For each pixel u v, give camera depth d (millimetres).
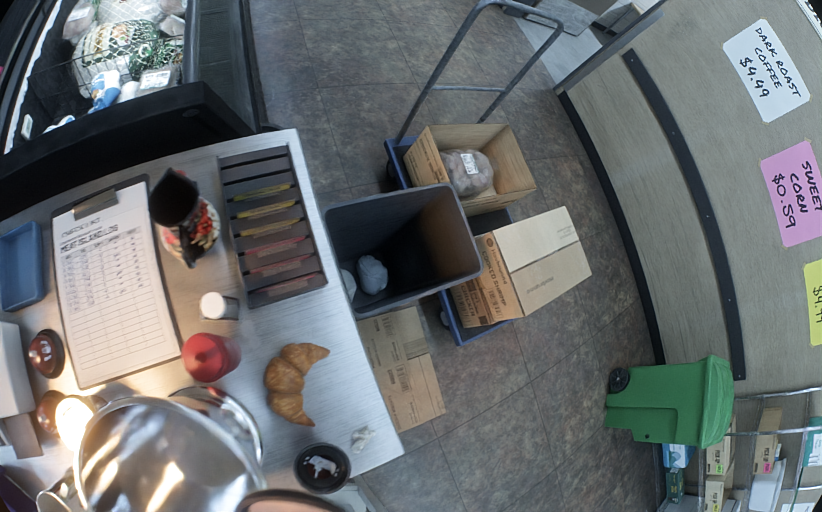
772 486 898
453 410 1475
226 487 379
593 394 1853
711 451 1436
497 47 2340
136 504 226
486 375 1586
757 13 800
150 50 676
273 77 1519
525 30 2643
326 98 1610
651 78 1701
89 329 356
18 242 307
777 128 1017
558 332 1837
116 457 234
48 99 553
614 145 2179
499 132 1477
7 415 193
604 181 2353
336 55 1706
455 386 1509
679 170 1765
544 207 2031
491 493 1435
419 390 1430
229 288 478
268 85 1498
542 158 2152
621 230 2329
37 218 337
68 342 333
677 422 1341
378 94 1744
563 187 2168
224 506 330
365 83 1730
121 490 216
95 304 370
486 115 1492
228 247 492
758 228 1316
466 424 1482
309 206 562
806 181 918
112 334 374
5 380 208
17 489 170
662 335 2148
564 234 1217
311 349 481
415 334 1488
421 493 1311
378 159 1640
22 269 306
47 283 333
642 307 2280
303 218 530
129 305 398
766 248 1281
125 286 401
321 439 475
